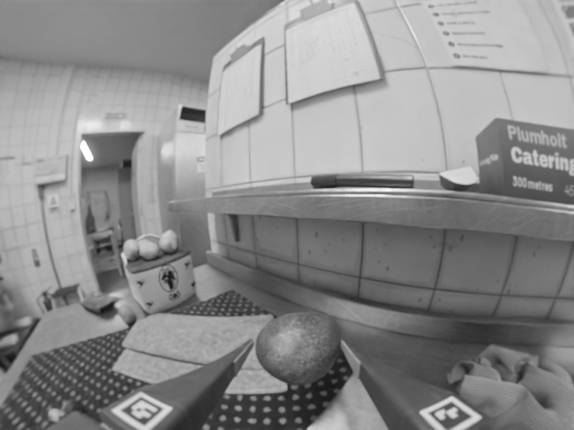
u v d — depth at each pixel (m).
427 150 0.232
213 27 0.946
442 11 0.099
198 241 1.466
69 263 0.856
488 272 0.184
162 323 0.272
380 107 0.262
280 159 0.417
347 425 0.116
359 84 0.271
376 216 0.146
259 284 0.478
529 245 0.124
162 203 1.606
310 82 0.317
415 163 0.249
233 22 0.944
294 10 0.287
